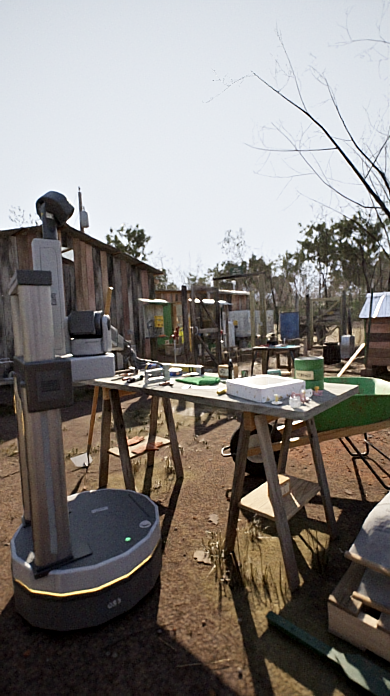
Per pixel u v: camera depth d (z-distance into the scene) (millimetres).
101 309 8857
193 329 6513
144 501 1645
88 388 6279
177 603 1343
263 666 1083
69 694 1027
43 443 1186
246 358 9676
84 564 1225
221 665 1096
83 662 1123
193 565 1551
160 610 1317
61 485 1223
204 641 1180
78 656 1145
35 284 1162
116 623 1268
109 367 1390
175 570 1524
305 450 2844
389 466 2471
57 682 1064
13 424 4064
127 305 9448
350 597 1183
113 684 1049
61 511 1225
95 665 1111
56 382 1183
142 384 1952
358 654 1108
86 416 4276
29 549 1324
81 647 1176
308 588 1389
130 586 1281
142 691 1025
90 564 1223
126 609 1273
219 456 2803
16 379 1452
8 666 1122
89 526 1459
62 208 1462
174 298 14674
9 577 1529
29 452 1171
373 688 966
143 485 2354
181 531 1809
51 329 1202
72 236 8502
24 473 1479
